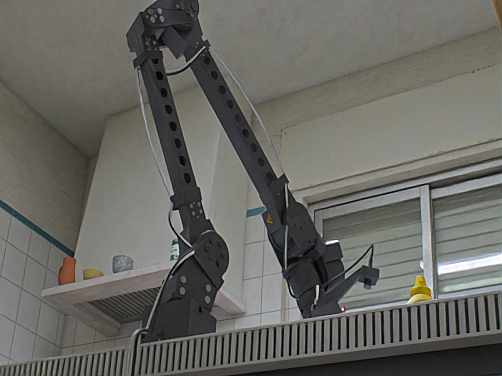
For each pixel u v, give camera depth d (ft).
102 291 11.248
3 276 12.378
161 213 11.656
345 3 10.917
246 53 11.952
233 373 3.547
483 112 10.624
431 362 3.152
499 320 2.948
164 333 3.918
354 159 11.475
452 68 11.212
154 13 4.439
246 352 3.460
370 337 3.185
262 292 11.541
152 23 4.408
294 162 12.055
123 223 12.012
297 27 11.391
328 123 11.981
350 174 11.415
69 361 3.992
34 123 13.556
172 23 4.498
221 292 10.977
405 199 11.090
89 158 14.790
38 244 13.204
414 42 11.478
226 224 11.589
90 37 11.903
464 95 10.881
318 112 12.235
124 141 13.008
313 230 4.646
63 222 13.862
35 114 13.613
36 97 13.288
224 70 12.329
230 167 11.975
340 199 11.649
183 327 3.871
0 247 12.411
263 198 4.673
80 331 13.246
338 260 4.712
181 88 12.793
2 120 12.865
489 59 10.941
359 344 3.198
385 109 11.509
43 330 13.011
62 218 13.854
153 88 4.389
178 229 11.294
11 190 12.816
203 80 4.663
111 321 12.584
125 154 12.822
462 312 3.028
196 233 4.227
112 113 13.518
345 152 11.608
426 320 3.095
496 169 10.572
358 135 11.596
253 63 12.137
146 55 4.404
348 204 11.572
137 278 10.778
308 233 4.616
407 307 3.152
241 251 11.897
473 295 3.028
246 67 12.229
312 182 11.729
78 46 12.099
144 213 11.862
